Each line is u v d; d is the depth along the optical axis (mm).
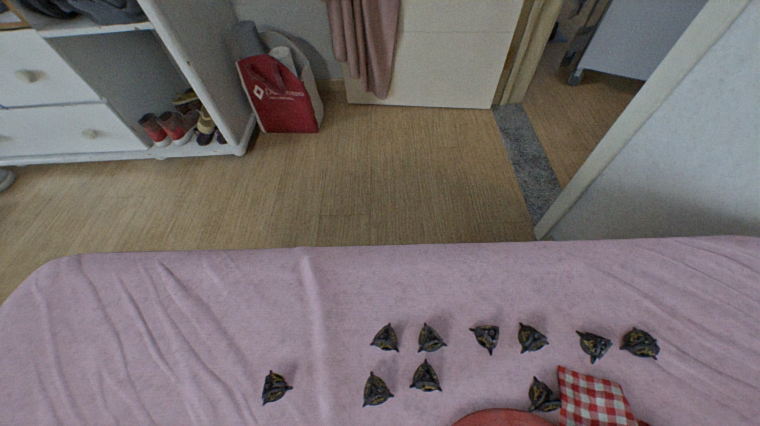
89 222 1135
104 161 1338
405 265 325
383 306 301
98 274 348
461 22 1062
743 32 394
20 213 1190
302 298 311
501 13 1018
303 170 1209
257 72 1102
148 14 807
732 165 411
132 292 331
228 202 1140
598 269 306
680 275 295
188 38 924
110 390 274
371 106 1423
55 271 357
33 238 1110
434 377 247
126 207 1165
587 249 326
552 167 1118
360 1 1053
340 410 248
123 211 1154
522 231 970
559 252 323
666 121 506
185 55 910
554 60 1532
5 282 1008
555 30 1590
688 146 470
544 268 312
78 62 962
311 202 1109
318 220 1058
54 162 1274
